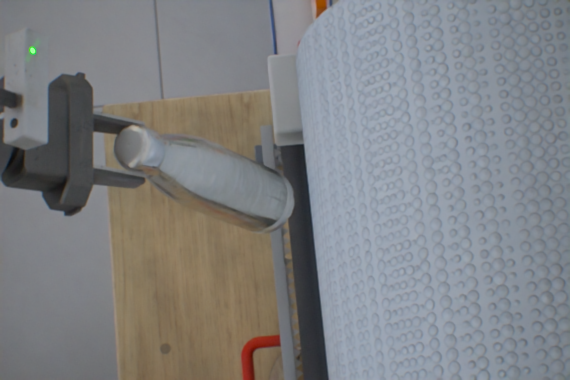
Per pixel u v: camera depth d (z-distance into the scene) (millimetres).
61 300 2656
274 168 1623
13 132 1064
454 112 1119
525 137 1095
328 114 1223
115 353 2627
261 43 2791
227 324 1771
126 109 1850
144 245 1800
